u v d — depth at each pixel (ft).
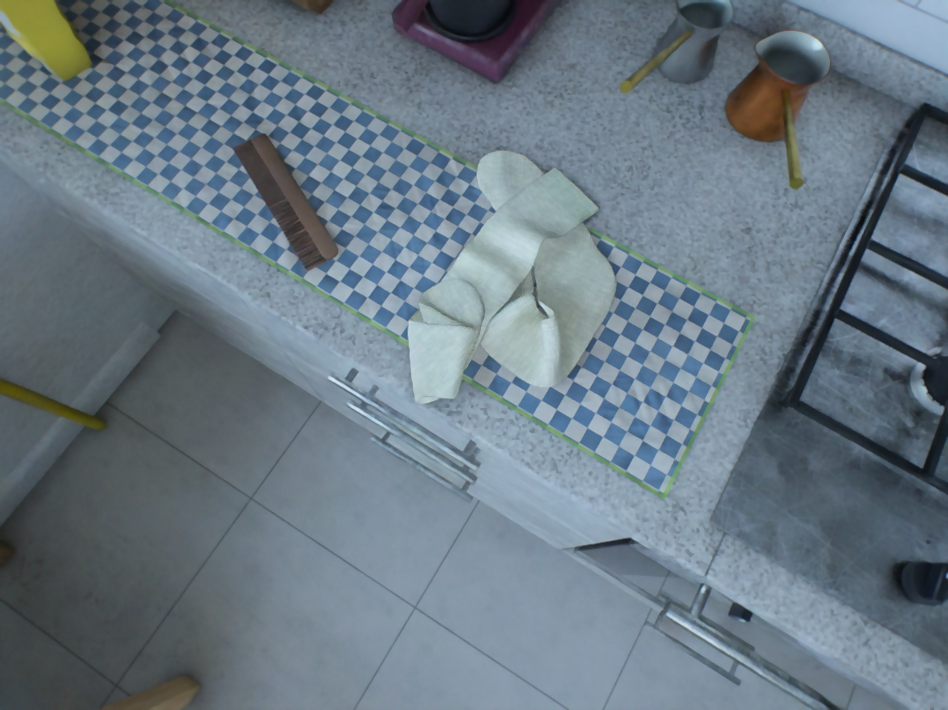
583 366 2.044
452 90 2.386
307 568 4.591
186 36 2.420
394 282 2.117
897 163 2.244
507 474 2.852
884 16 2.237
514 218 2.166
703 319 2.112
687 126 2.370
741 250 2.207
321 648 4.425
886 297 2.152
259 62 2.392
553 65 2.441
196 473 4.782
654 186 2.279
